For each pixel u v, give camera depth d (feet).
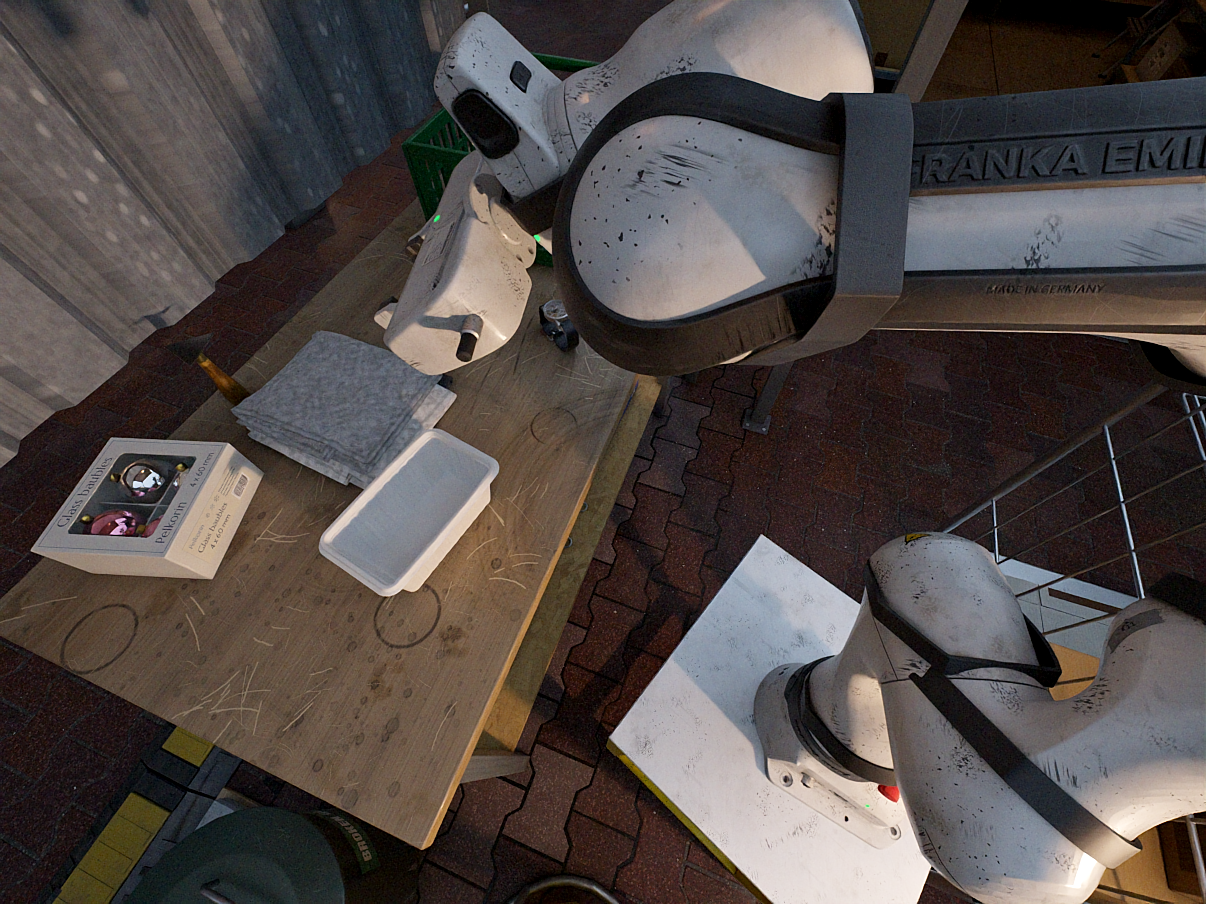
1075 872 0.931
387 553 1.946
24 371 1.782
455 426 2.284
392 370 2.260
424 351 0.956
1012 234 0.428
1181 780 0.863
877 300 0.442
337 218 7.876
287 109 2.393
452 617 1.820
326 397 2.173
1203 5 8.683
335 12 2.473
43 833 3.676
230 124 2.218
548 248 0.946
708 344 0.541
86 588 1.860
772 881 1.876
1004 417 5.892
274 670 1.716
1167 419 5.911
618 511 5.161
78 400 1.958
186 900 2.383
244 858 2.472
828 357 6.385
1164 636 0.910
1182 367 0.684
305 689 1.685
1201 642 0.871
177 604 1.833
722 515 5.152
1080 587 4.230
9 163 1.601
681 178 0.478
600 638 4.475
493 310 0.925
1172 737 0.861
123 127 1.872
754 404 5.956
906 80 2.869
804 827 1.966
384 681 1.701
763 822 1.973
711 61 0.694
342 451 2.048
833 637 2.360
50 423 5.671
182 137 2.021
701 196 0.476
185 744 3.861
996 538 3.570
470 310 0.896
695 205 0.479
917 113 0.436
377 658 1.741
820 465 5.498
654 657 4.395
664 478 5.382
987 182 0.421
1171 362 0.689
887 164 0.427
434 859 3.623
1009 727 1.022
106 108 1.811
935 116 0.430
